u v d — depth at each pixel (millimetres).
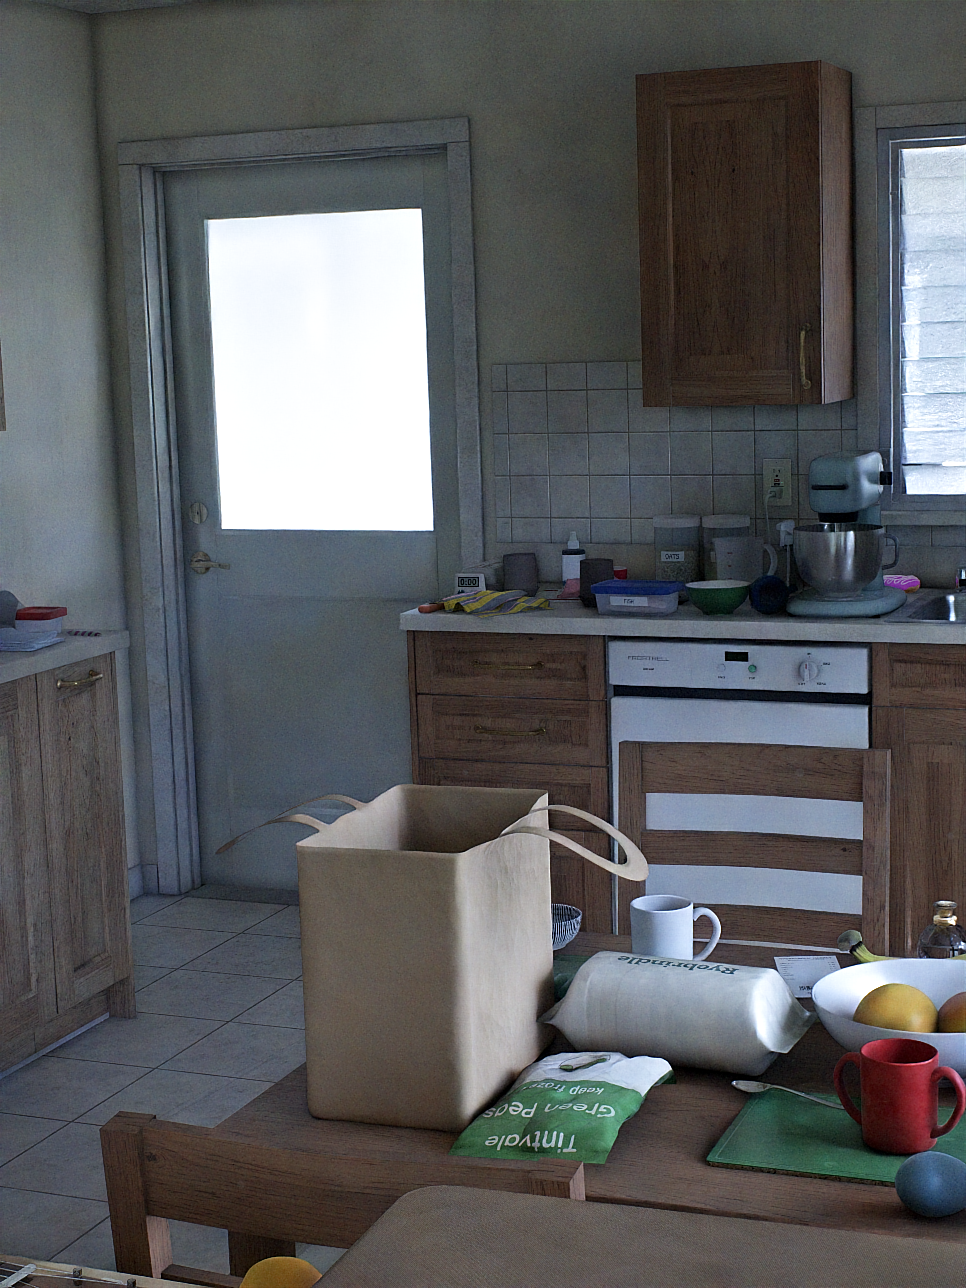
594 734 4954
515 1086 2326
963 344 5109
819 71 4812
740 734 4827
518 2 5384
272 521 5992
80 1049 4860
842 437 5227
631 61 5297
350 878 2261
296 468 5940
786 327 4925
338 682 5971
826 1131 2217
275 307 5892
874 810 3153
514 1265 1330
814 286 4879
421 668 5097
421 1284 1308
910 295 5184
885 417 5192
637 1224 1384
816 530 4887
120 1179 1776
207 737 6154
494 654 5028
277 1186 1717
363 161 5712
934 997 2510
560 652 4960
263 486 5987
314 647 5983
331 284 5818
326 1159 1696
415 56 5509
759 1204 2058
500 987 2361
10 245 5528
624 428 5434
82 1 5626
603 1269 1320
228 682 6109
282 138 5667
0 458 5511
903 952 4751
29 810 4650
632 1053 2433
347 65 5583
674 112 4949
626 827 3280
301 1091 2403
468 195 5494
